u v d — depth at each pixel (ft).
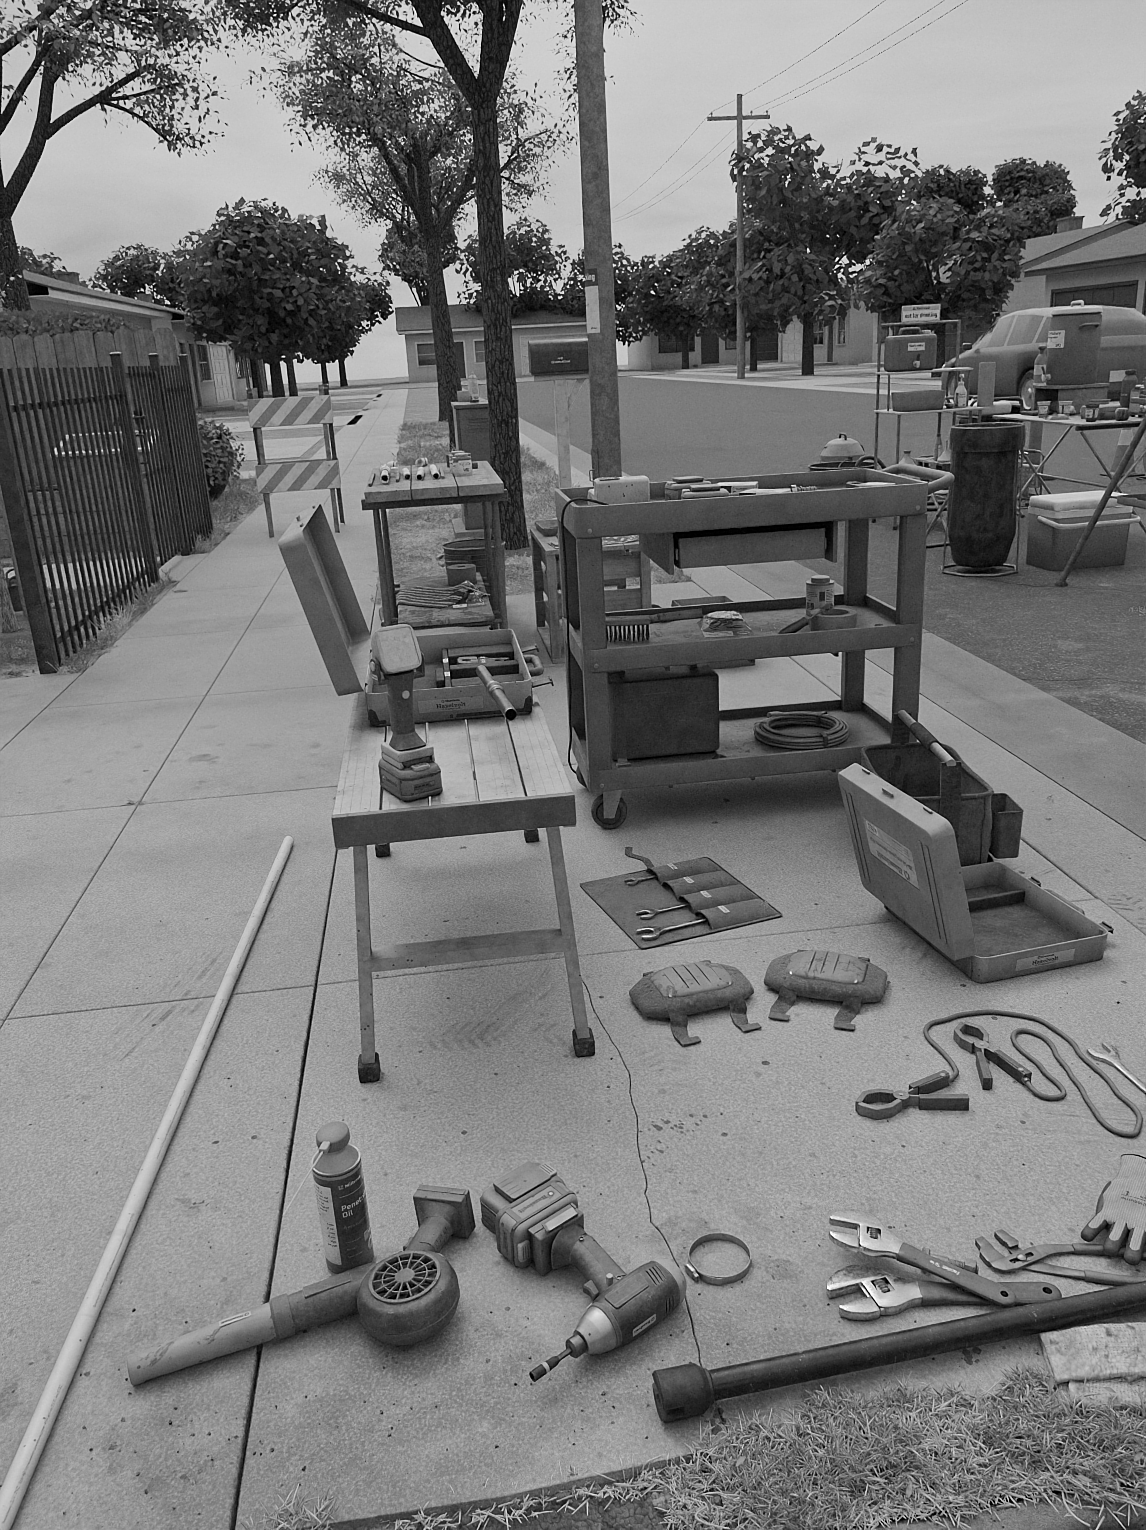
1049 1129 6.103
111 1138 6.444
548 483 36.992
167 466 25.750
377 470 16.544
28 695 15.674
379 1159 6.155
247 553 26.837
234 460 37.247
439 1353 4.932
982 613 17.532
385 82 41.642
